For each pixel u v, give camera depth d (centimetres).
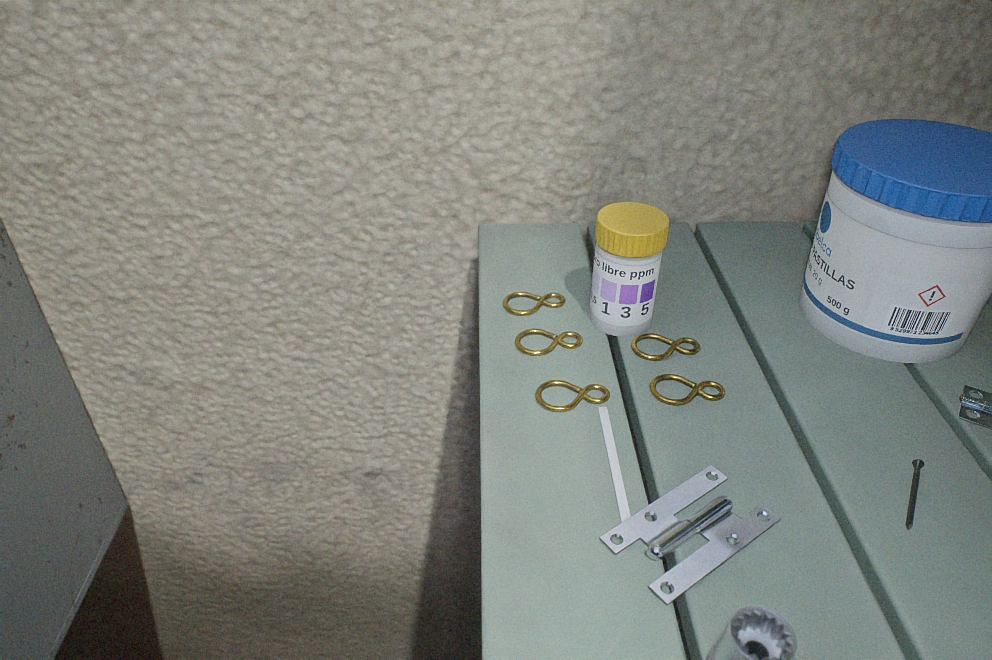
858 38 55.6
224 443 79.7
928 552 34.5
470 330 71.3
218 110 57.8
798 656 30.3
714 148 60.6
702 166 61.6
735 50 55.9
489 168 61.3
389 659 106.7
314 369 73.8
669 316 50.0
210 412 77.0
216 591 95.9
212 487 83.9
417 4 53.5
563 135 59.7
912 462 38.7
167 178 61.2
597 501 36.9
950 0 54.1
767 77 57.2
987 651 30.5
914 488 37.2
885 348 45.7
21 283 65.5
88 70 55.8
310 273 67.0
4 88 56.4
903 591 32.8
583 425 41.4
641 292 46.1
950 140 44.7
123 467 81.6
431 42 55.1
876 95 58.3
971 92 58.3
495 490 37.5
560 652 30.4
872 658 30.2
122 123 58.3
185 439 79.3
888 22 54.9
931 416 42.0
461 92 57.4
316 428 78.7
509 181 62.0
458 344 72.3
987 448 39.9
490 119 58.7
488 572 33.5
